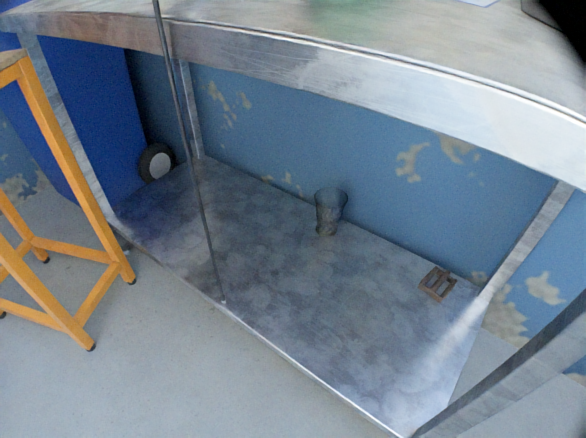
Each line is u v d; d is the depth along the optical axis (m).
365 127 0.853
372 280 0.894
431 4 0.329
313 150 1.017
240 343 1.002
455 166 0.756
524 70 0.191
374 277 0.900
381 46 0.214
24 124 1.097
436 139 0.748
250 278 0.914
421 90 0.207
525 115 0.174
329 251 0.969
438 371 0.718
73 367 0.964
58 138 0.729
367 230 1.075
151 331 1.040
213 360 0.969
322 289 0.881
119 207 1.143
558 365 0.291
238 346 0.996
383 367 0.733
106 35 0.396
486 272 0.870
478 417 0.429
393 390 0.697
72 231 1.367
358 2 0.323
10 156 1.384
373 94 0.231
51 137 0.717
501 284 0.772
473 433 0.796
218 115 1.204
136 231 1.058
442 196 0.827
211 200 1.147
